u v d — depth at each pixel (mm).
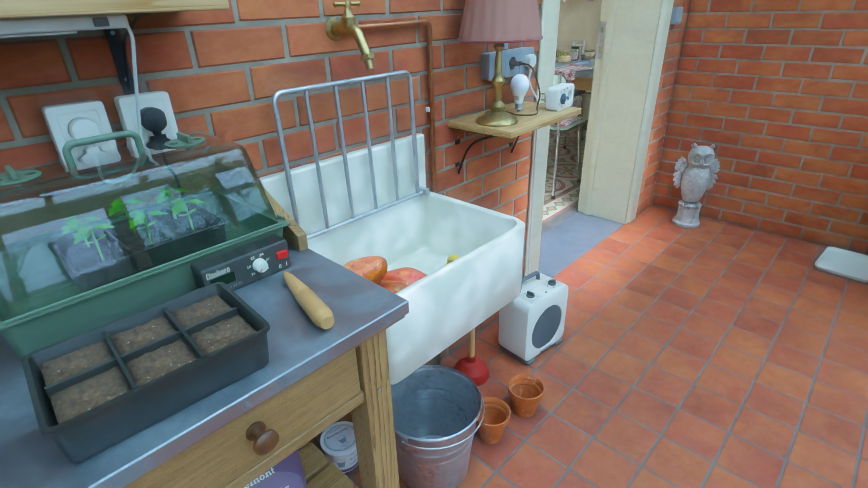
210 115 963
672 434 1496
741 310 2065
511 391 1540
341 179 1213
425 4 1277
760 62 2477
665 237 2701
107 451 466
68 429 433
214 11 910
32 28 610
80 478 440
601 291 2231
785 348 1836
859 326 1939
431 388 1457
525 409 1547
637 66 2521
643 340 1906
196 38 901
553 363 1804
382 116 1281
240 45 963
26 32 608
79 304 608
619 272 2378
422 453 1235
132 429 477
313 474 1075
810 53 2332
